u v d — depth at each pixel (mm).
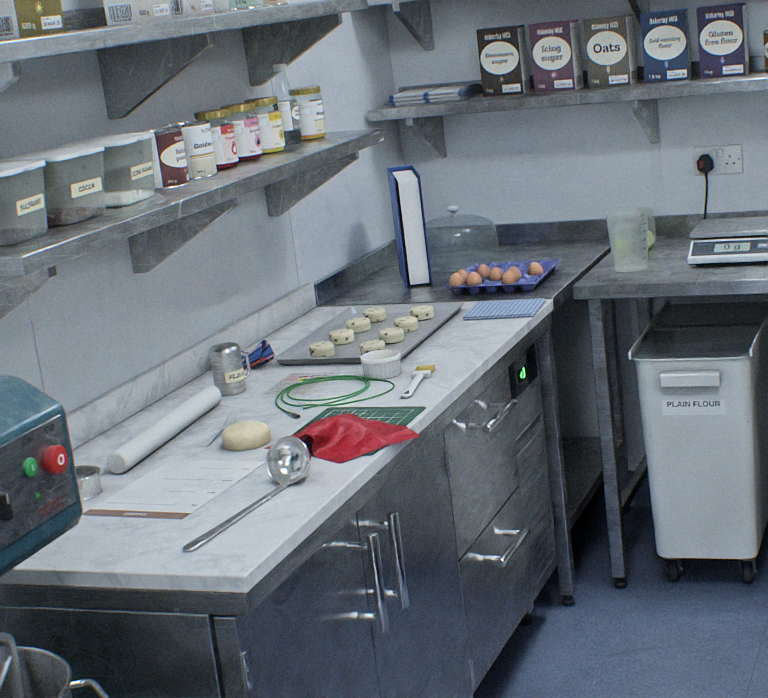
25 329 2919
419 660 3027
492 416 3367
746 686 3625
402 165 4835
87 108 3137
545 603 4225
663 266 4150
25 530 1922
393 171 4400
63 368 3037
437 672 3124
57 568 2376
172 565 2334
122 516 2585
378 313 3847
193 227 3213
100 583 2352
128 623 2360
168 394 3371
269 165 3321
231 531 2454
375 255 4543
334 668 2636
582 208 4690
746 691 3600
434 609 3115
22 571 2396
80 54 3116
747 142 4471
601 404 4128
